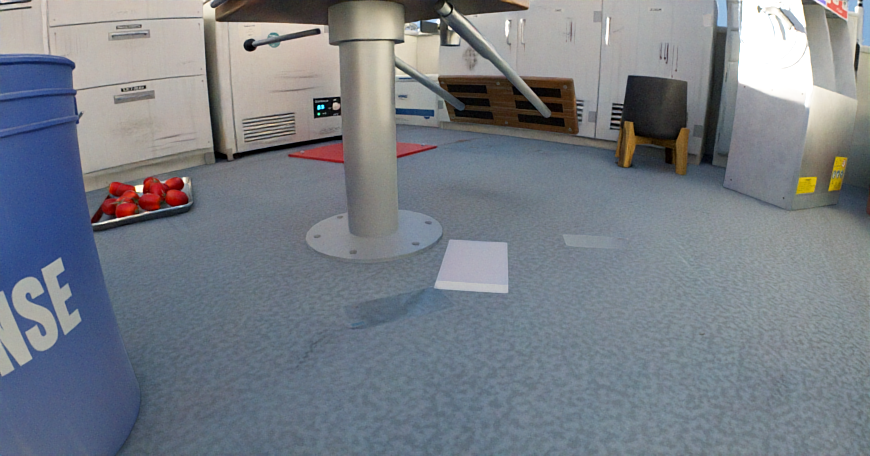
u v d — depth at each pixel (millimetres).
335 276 672
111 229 873
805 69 932
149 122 1396
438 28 911
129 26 1215
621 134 1774
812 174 1049
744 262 711
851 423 295
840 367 383
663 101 1445
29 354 205
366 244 778
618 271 690
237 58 1635
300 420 368
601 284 646
